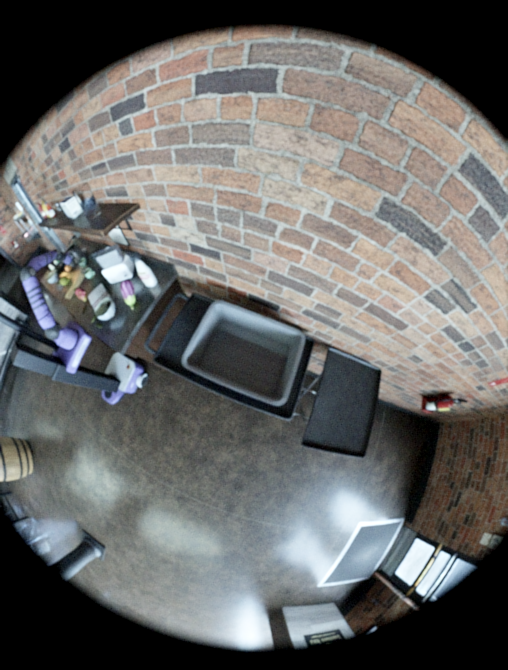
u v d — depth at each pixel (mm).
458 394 795
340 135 187
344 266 521
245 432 1473
